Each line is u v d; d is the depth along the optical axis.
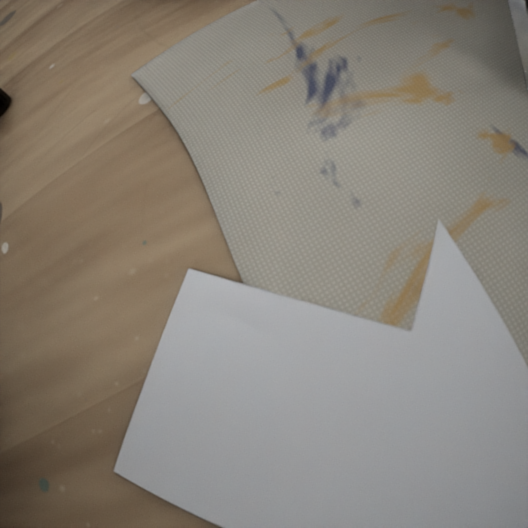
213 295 0.136
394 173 0.134
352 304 0.124
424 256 0.124
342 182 0.138
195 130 0.162
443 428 0.106
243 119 0.157
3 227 0.180
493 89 0.134
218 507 0.115
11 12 0.287
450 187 0.128
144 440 0.127
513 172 0.123
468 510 0.096
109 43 0.205
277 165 0.146
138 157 0.167
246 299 0.133
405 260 0.125
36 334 0.154
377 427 0.111
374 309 0.122
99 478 0.129
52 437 0.138
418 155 0.134
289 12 0.172
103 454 0.131
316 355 0.122
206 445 0.122
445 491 0.100
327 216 0.135
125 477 0.125
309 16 0.168
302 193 0.140
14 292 0.164
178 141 0.164
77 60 0.208
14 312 0.161
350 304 0.125
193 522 0.117
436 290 0.118
